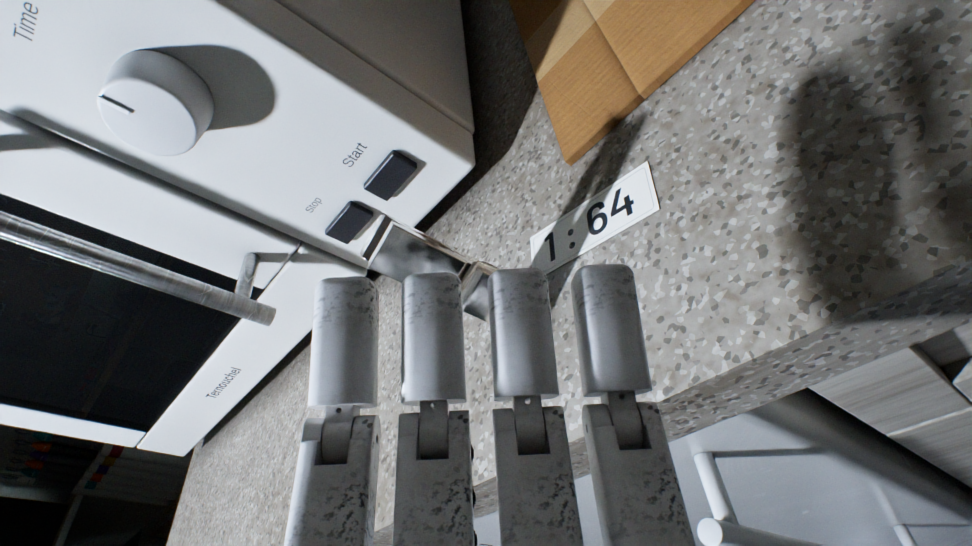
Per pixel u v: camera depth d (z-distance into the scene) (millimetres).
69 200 279
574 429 179
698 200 175
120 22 211
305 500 97
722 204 167
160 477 1675
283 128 254
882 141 136
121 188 275
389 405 284
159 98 214
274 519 345
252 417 467
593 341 111
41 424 474
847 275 130
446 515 95
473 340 246
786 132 159
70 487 1710
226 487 448
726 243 161
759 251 151
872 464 303
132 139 228
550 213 237
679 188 184
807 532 415
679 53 204
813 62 161
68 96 234
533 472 99
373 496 104
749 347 143
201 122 229
